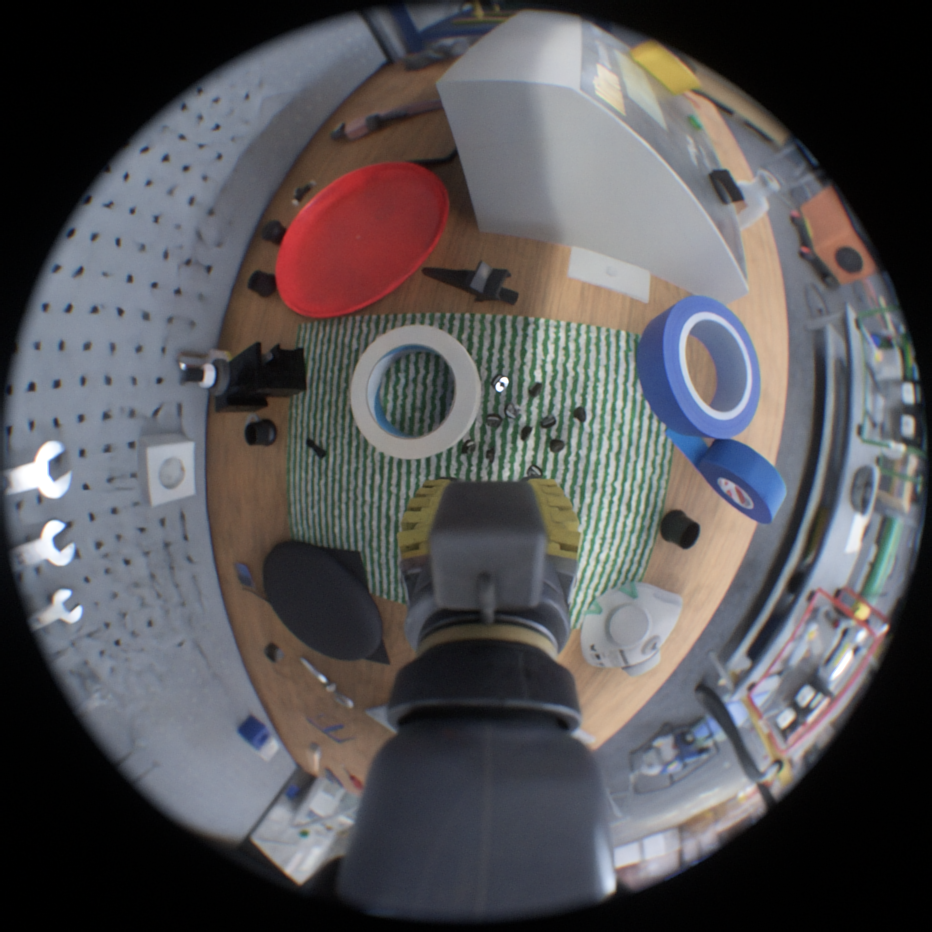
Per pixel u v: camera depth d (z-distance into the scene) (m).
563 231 0.183
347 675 0.335
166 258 0.151
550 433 0.231
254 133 0.117
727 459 0.154
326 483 0.279
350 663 0.327
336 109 0.197
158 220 0.095
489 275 0.198
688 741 0.919
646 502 0.223
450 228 0.220
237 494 0.319
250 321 0.277
